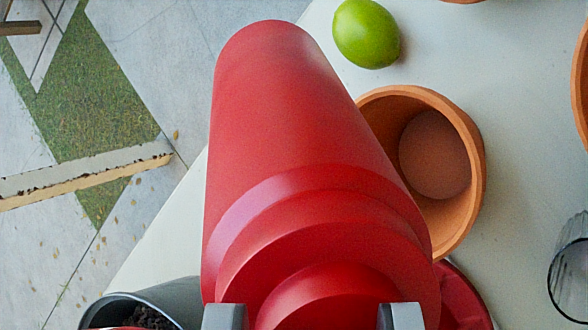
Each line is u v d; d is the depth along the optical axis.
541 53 0.466
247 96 0.164
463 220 0.435
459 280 0.523
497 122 0.499
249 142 0.135
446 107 0.403
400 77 0.542
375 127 0.493
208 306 0.092
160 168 1.849
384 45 0.493
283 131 0.132
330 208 0.106
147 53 1.793
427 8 0.514
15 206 1.326
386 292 0.101
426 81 0.528
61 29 2.020
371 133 0.151
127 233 1.999
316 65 0.188
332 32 0.517
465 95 0.511
